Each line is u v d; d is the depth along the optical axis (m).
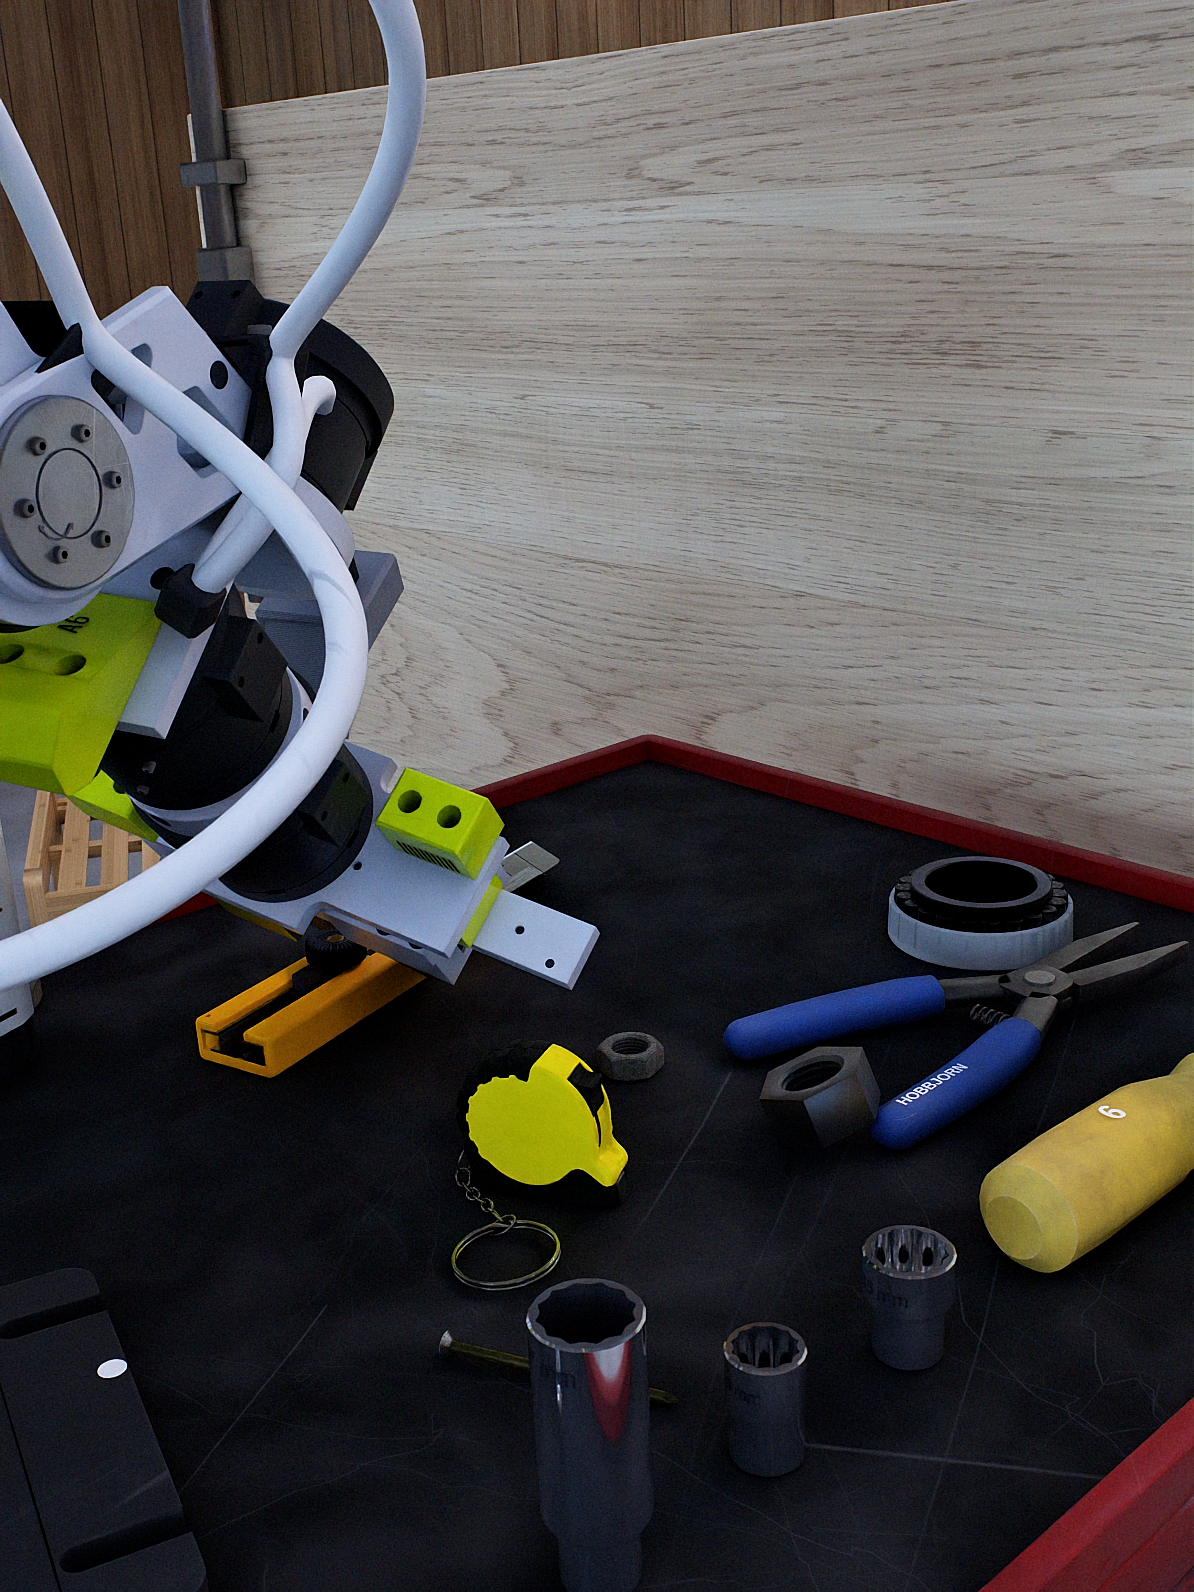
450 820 0.512
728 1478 0.371
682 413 0.940
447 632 1.159
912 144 0.785
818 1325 0.420
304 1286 0.446
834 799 0.768
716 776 0.822
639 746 0.849
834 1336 0.415
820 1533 0.354
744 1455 0.371
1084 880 0.677
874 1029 0.561
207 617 0.410
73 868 2.114
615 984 0.609
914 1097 0.497
